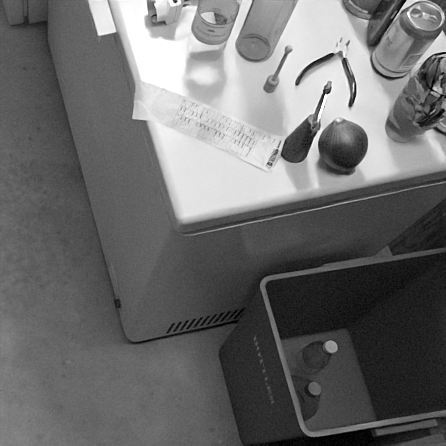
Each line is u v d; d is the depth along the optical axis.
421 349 1.565
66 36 1.812
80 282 1.951
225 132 1.141
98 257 1.975
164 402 1.830
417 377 1.594
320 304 1.621
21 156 2.094
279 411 1.425
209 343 1.881
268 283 1.414
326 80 1.170
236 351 1.680
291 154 1.103
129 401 1.834
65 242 1.993
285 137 1.114
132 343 1.887
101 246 1.987
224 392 1.835
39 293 1.944
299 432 1.338
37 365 1.874
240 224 1.155
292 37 1.202
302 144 1.076
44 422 1.821
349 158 1.059
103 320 1.912
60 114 2.140
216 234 1.173
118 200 1.563
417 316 1.563
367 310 1.740
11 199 2.046
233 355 1.714
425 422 1.321
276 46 1.196
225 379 1.837
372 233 1.364
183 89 1.172
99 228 1.914
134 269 1.541
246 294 1.611
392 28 1.100
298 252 1.378
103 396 1.840
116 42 1.259
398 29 1.082
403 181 1.125
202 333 1.891
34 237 2.002
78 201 2.037
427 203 1.260
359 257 1.515
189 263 1.294
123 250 1.625
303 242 1.322
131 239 1.506
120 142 1.417
